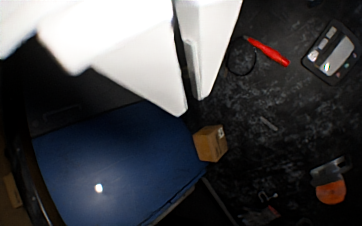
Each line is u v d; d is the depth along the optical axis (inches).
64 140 13.34
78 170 12.74
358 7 5.17
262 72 13.69
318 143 11.04
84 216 10.63
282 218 15.61
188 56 2.07
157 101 1.98
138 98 22.02
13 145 9.46
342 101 8.59
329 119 9.84
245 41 13.83
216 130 18.16
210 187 24.83
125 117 19.22
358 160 7.92
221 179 22.40
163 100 2.05
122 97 20.54
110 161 15.23
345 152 8.95
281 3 9.82
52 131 13.42
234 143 18.80
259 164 16.82
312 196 12.09
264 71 13.50
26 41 19.71
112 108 18.79
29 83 13.24
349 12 5.91
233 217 22.96
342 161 9.24
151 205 14.90
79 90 17.22
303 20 9.09
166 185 17.23
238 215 21.29
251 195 18.87
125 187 14.58
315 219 11.84
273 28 11.34
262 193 17.40
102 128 16.67
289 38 10.63
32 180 9.27
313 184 10.46
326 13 7.39
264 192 16.90
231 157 19.78
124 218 12.61
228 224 33.24
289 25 10.17
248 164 18.04
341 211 9.23
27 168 9.47
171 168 18.90
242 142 17.87
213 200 34.57
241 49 14.46
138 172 16.33
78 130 14.83
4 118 9.70
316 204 11.72
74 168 12.59
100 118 17.15
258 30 12.45
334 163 9.83
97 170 13.90
